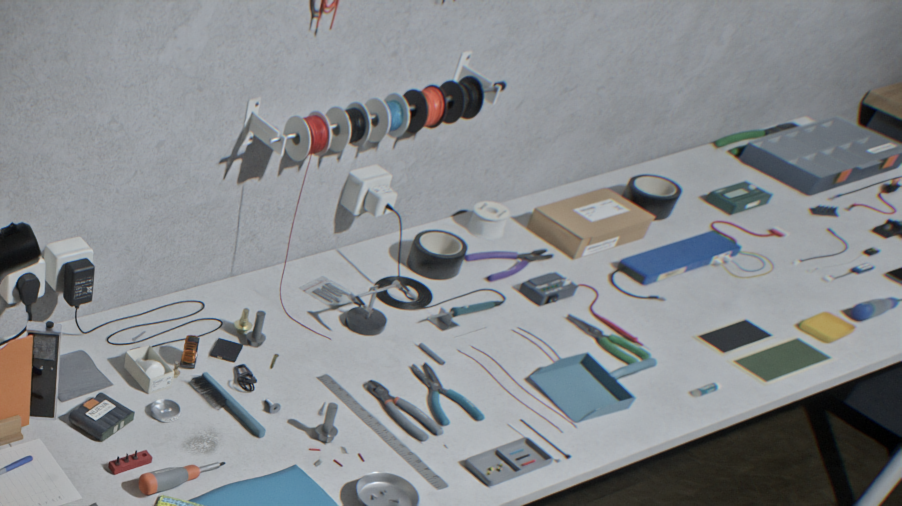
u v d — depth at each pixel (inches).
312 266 87.79
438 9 79.56
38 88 67.74
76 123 70.58
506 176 94.98
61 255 74.56
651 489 116.06
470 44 83.22
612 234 90.66
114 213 76.62
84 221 75.78
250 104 76.35
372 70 80.06
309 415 74.76
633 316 85.45
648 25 91.59
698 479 117.63
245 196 81.66
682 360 81.82
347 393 76.66
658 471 118.12
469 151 90.66
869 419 126.44
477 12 81.57
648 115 99.11
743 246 93.37
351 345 80.71
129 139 73.35
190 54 71.58
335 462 71.57
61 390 74.45
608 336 82.92
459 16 80.95
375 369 78.87
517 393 77.94
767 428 124.29
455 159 90.44
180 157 76.39
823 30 103.50
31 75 66.97
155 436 72.14
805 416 126.17
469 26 82.04
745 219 96.44
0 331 78.34
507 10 82.91
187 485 69.06
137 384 75.84
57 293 78.68
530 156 94.84
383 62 80.10
